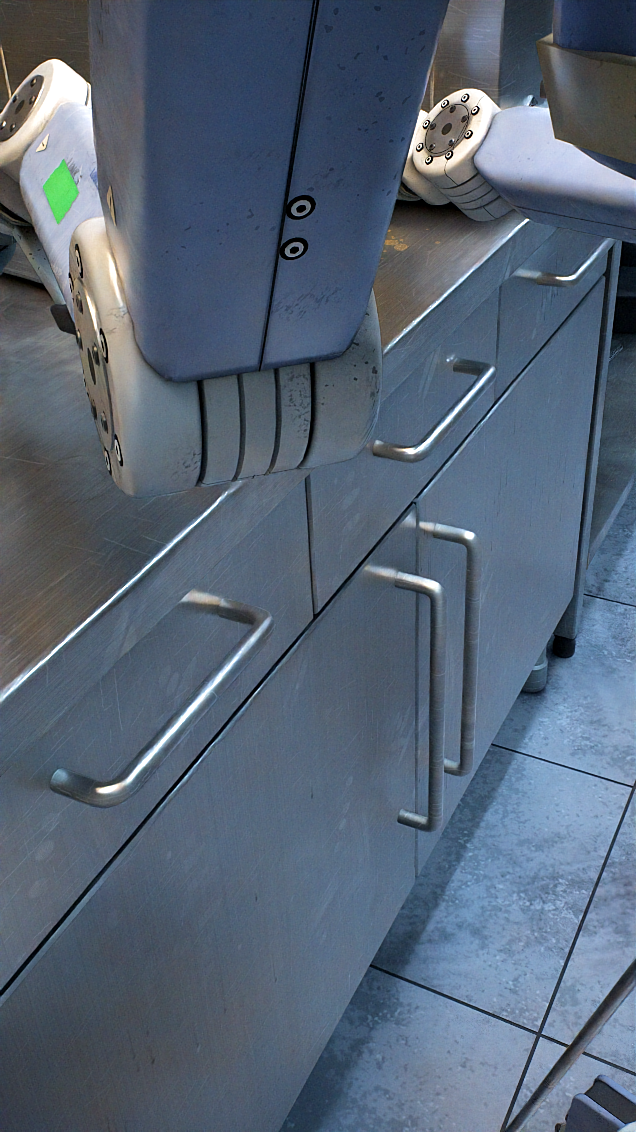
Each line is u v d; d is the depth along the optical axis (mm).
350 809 1100
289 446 382
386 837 1227
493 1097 1310
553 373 1409
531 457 1409
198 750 786
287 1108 1133
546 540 1582
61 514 678
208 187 284
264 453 381
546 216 775
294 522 840
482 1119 1289
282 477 748
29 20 1218
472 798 1695
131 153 286
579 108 289
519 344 1250
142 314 329
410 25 260
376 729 1116
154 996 813
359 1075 1339
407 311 918
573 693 1880
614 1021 1382
